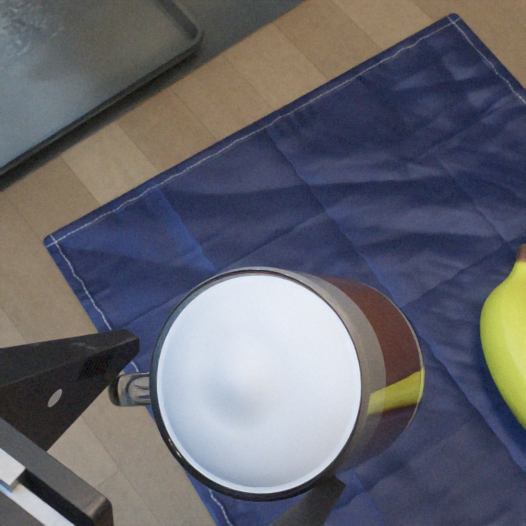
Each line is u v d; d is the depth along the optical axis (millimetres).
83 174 737
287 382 385
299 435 384
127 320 689
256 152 740
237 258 707
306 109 755
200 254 708
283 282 394
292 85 764
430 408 661
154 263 706
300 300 390
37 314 693
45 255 711
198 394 395
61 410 403
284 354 386
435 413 660
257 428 387
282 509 636
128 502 641
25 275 705
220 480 398
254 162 737
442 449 650
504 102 754
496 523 631
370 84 762
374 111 753
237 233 714
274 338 387
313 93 760
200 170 735
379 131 746
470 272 699
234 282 400
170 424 405
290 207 722
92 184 733
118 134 750
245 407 386
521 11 788
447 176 730
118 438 657
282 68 771
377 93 759
